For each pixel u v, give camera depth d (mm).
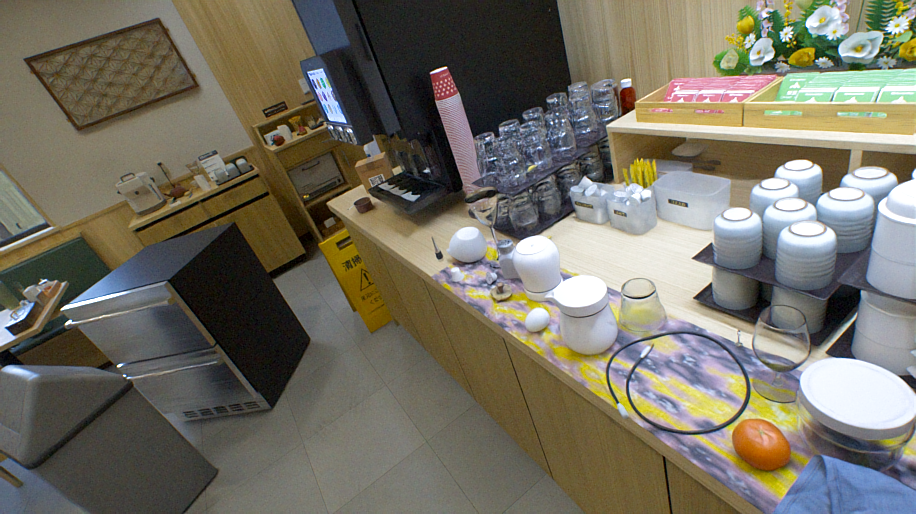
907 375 617
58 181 3140
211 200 3272
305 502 1759
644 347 805
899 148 765
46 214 3158
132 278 2038
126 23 3084
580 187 1234
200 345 2016
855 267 617
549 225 1274
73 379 1584
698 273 926
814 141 867
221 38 3387
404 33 1282
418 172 1713
